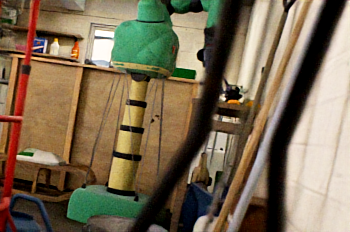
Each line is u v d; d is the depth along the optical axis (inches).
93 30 254.98
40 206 68.45
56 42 251.27
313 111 59.09
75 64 147.45
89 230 63.78
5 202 57.23
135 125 112.38
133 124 112.31
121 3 249.08
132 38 106.98
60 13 256.46
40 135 153.26
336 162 45.44
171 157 144.52
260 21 166.12
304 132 61.98
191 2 114.35
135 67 107.66
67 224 105.89
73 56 251.54
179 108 143.30
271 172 17.55
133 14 248.00
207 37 102.44
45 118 152.62
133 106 112.06
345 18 52.11
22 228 67.17
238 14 14.30
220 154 196.82
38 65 152.28
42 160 131.09
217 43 14.99
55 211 117.68
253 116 91.72
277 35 90.01
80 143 150.50
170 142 144.37
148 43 105.83
